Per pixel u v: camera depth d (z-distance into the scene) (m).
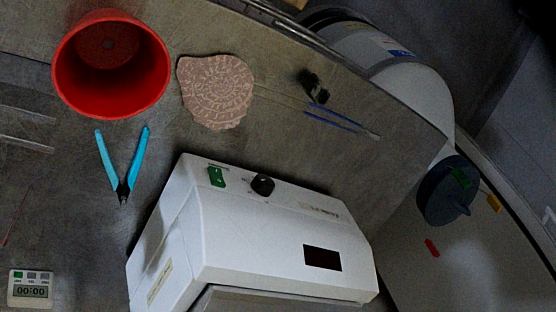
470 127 1.539
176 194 0.517
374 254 1.415
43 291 0.647
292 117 0.512
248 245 0.453
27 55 0.417
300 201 0.548
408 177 0.609
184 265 0.464
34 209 0.583
